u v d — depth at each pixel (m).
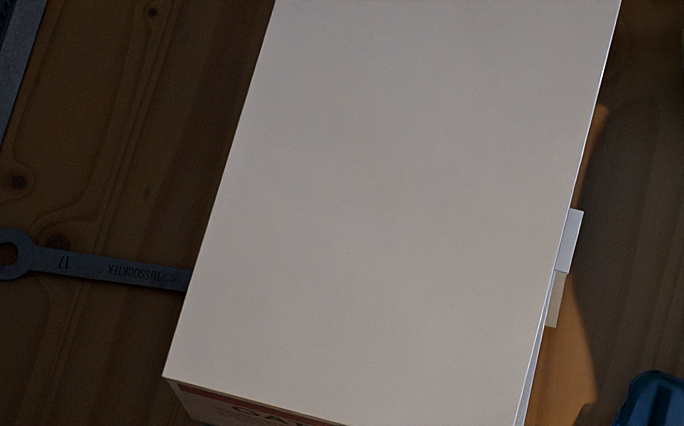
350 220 0.844
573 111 0.854
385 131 0.855
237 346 0.830
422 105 0.857
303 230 0.843
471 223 0.841
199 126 1.452
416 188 0.847
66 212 1.437
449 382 0.822
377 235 0.841
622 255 1.056
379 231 0.842
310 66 0.864
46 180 1.444
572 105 0.855
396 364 0.825
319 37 0.868
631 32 1.092
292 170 0.851
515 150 0.850
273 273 0.838
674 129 1.075
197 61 1.466
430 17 0.869
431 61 0.863
